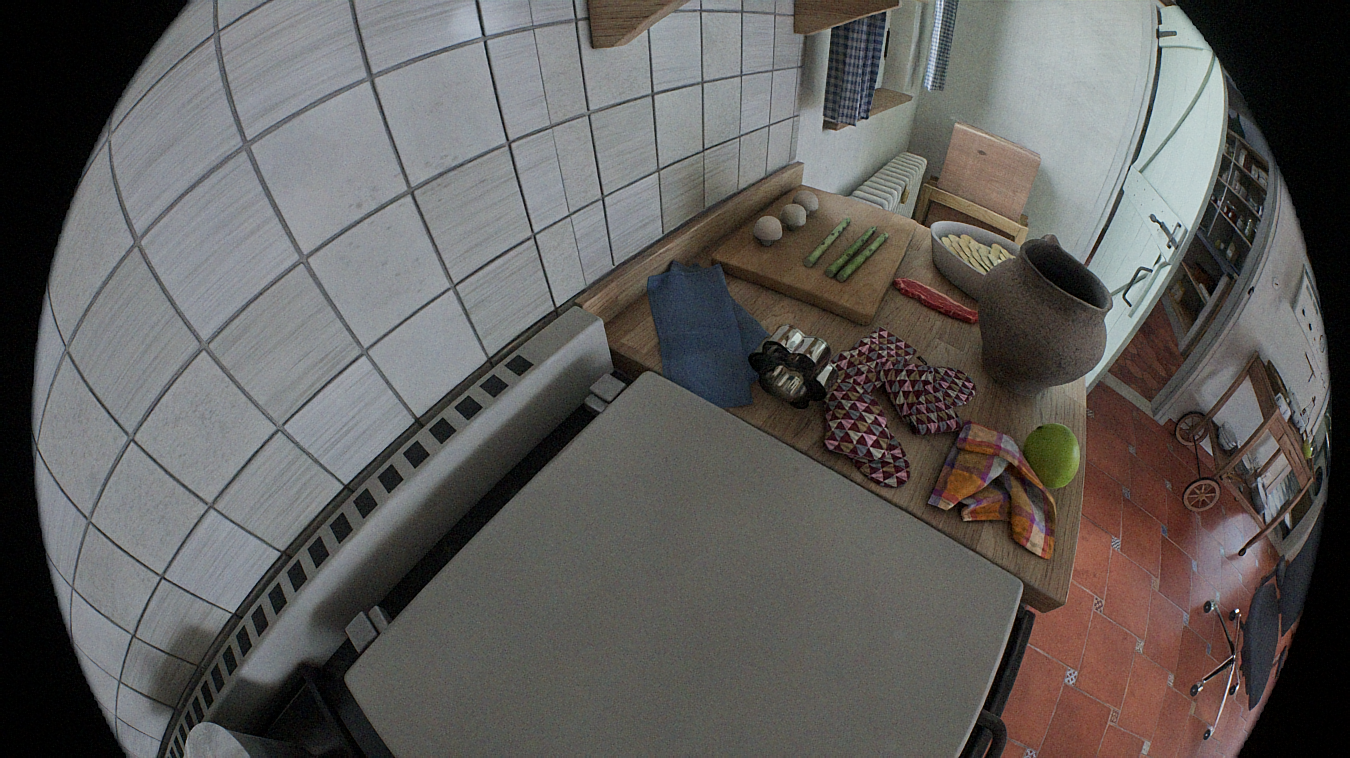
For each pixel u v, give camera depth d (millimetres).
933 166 1611
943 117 1407
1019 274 368
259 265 196
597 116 375
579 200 424
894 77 1193
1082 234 1292
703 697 254
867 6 422
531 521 339
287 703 255
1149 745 579
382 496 333
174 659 172
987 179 1349
